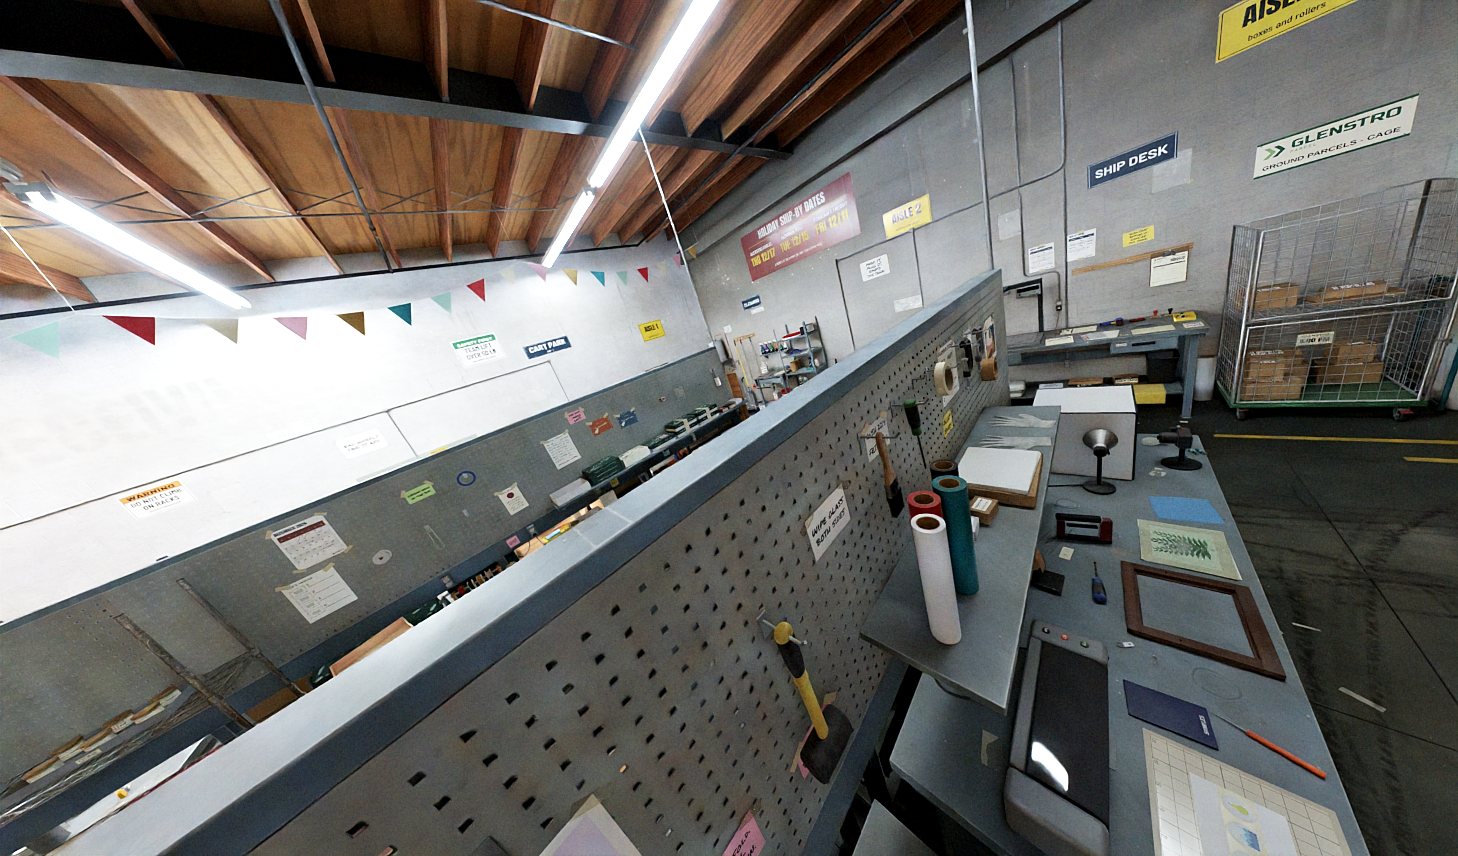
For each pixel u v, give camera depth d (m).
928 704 0.999
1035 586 1.222
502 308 5.438
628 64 2.933
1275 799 0.664
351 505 2.056
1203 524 1.232
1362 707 1.244
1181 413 3.124
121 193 2.487
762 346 7.308
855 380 0.756
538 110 2.834
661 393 3.523
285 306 3.963
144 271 3.345
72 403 3.112
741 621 0.522
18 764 1.395
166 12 1.661
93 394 3.181
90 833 0.223
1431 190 2.218
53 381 3.049
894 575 0.894
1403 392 2.329
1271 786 0.680
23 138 1.943
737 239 6.529
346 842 0.245
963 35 3.400
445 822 0.284
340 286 4.256
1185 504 1.329
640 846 0.409
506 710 0.313
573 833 0.354
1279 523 1.949
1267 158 2.575
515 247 5.546
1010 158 3.553
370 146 2.861
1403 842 0.986
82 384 3.143
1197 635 0.944
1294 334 2.828
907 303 4.897
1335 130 2.351
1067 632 0.945
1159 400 3.171
